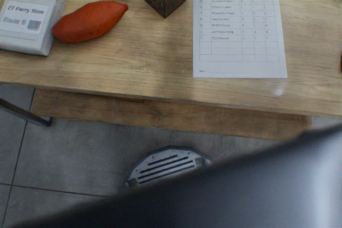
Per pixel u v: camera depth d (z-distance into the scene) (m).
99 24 0.582
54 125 1.483
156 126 1.274
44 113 1.294
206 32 0.637
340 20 0.645
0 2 0.665
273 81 0.605
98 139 1.462
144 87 0.604
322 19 0.646
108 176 1.411
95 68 0.616
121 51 0.627
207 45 0.628
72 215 0.127
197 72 0.611
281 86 0.602
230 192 0.127
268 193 0.127
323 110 0.587
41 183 1.404
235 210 0.125
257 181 0.128
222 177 0.129
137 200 0.127
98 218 0.125
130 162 1.429
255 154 0.135
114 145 1.453
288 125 1.271
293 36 0.634
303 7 0.654
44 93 1.320
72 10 0.656
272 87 0.602
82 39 0.601
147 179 1.163
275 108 0.590
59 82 0.608
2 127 1.482
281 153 0.133
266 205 0.125
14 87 1.543
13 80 0.610
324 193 0.127
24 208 1.372
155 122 1.279
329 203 0.125
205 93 0.599
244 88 0.602
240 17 0.646
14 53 0.628
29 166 1.427
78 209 0.130
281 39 0.630
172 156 1.186
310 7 0.654
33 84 0.609
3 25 0.599
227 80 0.607
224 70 0.612
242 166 0.131
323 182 0.128
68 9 0.657
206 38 0.633
